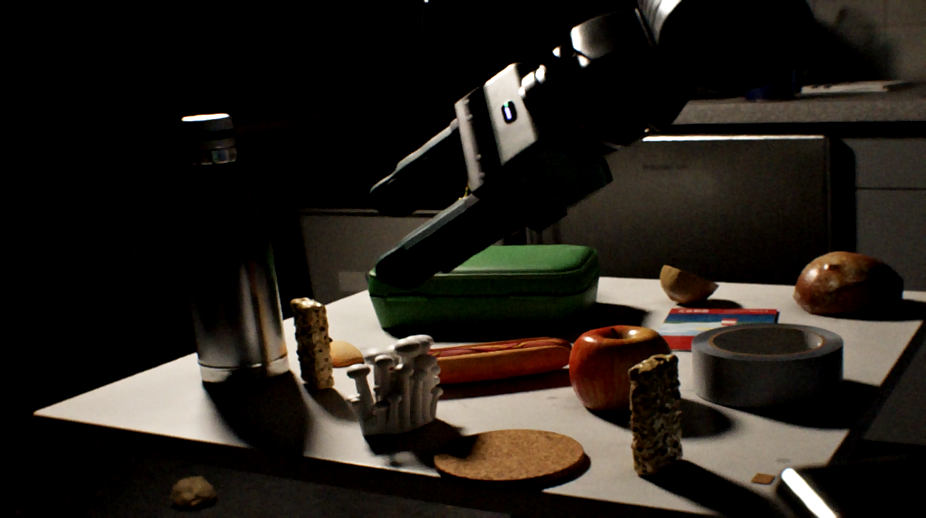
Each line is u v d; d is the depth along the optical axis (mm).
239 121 2626
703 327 1039
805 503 251
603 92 542
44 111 2754
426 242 581
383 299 1098
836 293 1045
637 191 2124
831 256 1079
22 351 3080
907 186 1922
